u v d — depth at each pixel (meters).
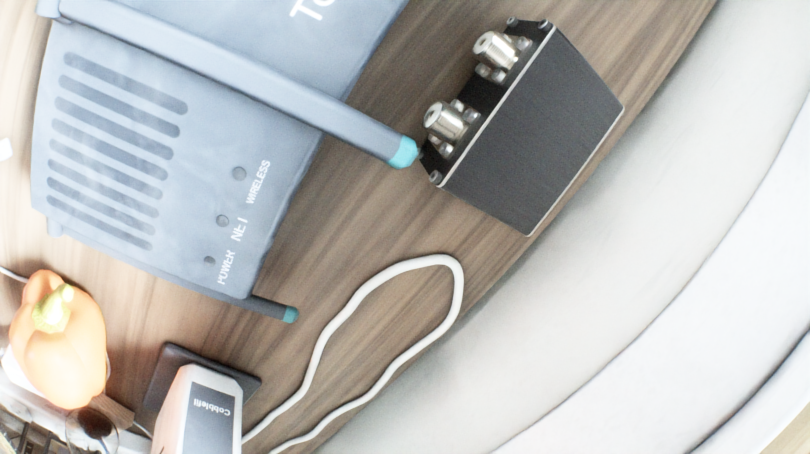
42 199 0.097
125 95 0.095
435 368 0.291
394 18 0.116
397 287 0.228
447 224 0.211
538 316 0.236
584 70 0.138
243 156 0.124
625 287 0.193
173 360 0.202
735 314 0.121
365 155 0.174
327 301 0.219
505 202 0.165
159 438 0.176
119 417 0.210
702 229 0.164
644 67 0.187
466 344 0.277
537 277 0.252
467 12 0.148
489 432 0.219
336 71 0.118
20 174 0.108
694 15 0.172
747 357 0.107
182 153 0.115
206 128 0.114
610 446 0.141
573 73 0.137
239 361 0.228
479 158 0.149
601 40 0.171
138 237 0.125
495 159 0.151
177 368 0.207
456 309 0.246
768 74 0.143
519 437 0.186
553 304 0.231
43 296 0.122
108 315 0.175
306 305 0.216
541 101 0.141
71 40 0.073
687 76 0.202
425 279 0.230
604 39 0.171
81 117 0.090
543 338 0.225
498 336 0.256
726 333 0.121
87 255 0.150
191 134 0.113
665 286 0.171
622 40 0.173
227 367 0.226
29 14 0.071
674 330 0.145
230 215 0.135
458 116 0.150
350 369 0.263
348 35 0.112
